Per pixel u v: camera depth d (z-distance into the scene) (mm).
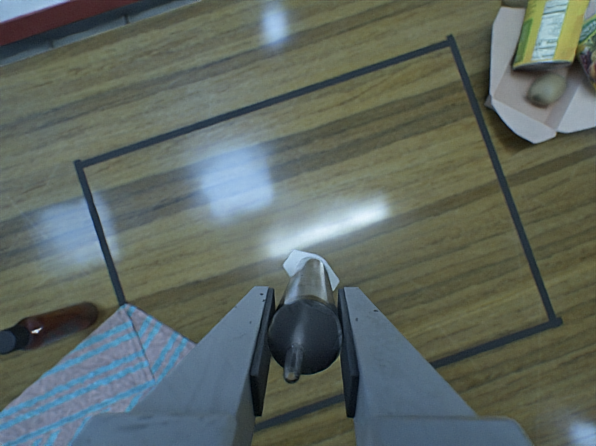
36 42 539
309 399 450
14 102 476
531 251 463
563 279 461
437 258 463
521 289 460
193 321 456
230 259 462
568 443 446
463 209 467
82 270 460
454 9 487
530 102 478
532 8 418
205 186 469
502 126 475
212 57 481
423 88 479
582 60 427
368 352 65
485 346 455
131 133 474
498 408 449
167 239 464
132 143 473
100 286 459
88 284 459
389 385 57
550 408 449
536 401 450
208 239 464
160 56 481
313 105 477
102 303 457
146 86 478
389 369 61
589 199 469
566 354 454
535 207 468
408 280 461
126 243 463
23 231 464
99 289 459
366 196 468
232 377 59
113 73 479
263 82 479
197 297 458
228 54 482
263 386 71
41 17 479
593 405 450
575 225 466
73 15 493
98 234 463
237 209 467
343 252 463
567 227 466
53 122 474
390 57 482
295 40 483
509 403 450
